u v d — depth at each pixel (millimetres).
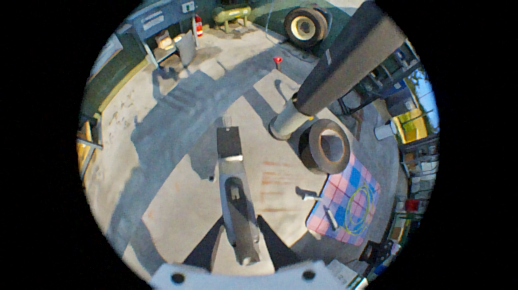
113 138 782
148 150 890
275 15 1556
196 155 226
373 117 1802
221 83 1252
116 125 829
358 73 69
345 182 272
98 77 482
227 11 1183
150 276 93
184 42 934
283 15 1485
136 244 121
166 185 194
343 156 234
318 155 223
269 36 1790
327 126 249
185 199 196
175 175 204
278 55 1611
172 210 182
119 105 892
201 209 197
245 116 270
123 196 668
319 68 103
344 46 60
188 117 1071
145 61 1082
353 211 252
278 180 244
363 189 276
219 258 169
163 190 189
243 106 276
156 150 913
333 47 78
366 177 295
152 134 941
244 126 263
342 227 229
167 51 1068
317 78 104
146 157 867
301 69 1611
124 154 794
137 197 727
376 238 1061
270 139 266
